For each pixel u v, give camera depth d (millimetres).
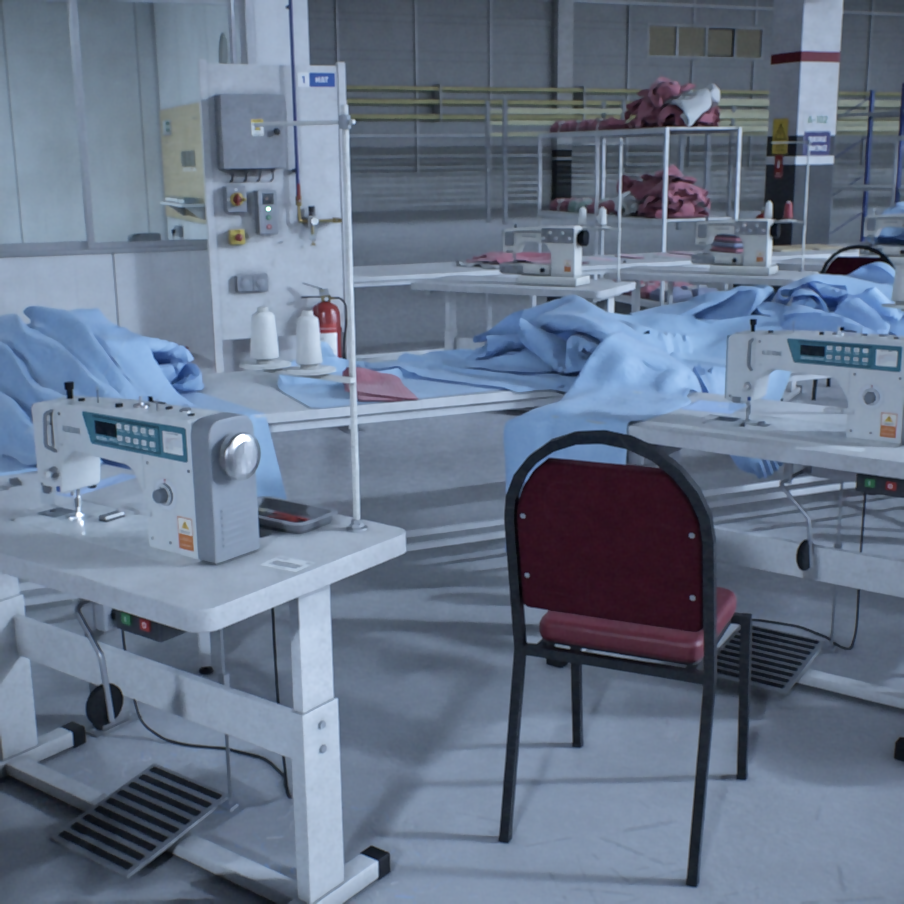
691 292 11302
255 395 3786
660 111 11302
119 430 2293
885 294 4595
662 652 2578
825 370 3136
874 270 4740
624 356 3782
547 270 6915
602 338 3836
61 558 2252
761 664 3486
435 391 3807
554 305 4167
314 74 6334
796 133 12610
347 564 2251
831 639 3519
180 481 2221
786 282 7121
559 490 2490
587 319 3913
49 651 2906
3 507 2589
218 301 6377
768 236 7298
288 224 6445
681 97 11293
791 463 3210
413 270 7916
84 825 2694
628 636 2606
